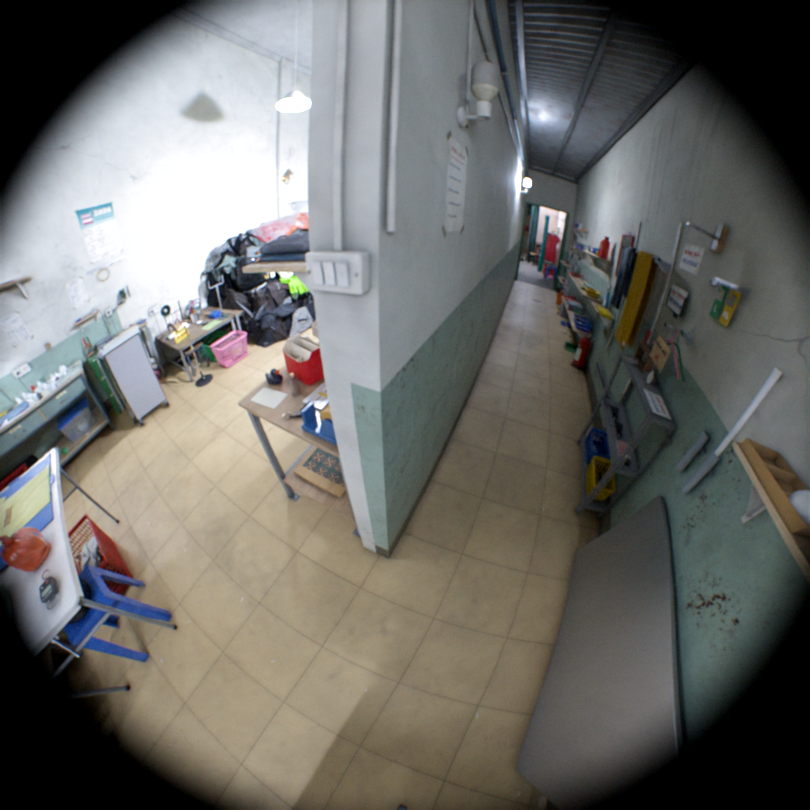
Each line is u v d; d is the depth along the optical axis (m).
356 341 0.527
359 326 0.503
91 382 1.613
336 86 0.209
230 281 2.777
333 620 0.973
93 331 1.530
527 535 1.357
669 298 0.965
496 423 2.098
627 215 1.546
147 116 0.917
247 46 1.114
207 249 2.740
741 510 0.320
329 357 0.585
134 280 1.867
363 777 0.328
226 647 0.714
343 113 0.246
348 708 0.595
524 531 1.380
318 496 1.339
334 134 0.274
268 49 1.302
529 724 0.479
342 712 0.574
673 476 0.761
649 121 0.742
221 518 1.326
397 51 0.161
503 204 1.548
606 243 2.023
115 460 1.443
